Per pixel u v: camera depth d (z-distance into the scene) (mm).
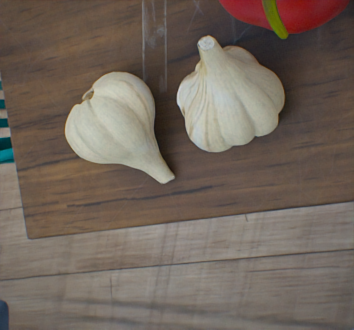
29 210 624
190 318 1544
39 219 620
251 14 451
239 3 451
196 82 487
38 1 603
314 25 444
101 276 1642
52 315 1714
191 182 550
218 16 530
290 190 514
